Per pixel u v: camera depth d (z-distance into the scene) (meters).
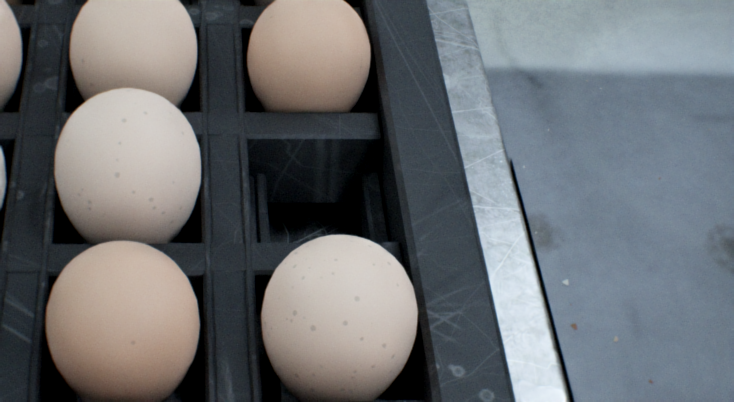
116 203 0.390
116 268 0.352
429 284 0.385
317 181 0.449
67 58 0.458
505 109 1.885
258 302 0.400
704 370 1.565
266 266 0.396
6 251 0.390
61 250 0.393
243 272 0.394
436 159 0.425
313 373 0.360
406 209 0.408
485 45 1.990
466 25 0.547
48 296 0.385
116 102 0.394
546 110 1.892
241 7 0.488
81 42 0.437
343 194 0.453
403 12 0.481
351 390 0.364
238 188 0.419
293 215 0.458
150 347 0.350
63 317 0.351
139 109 0.393
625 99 1.928
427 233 0.400
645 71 1.981
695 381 1.551
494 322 0.377
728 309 1.641
